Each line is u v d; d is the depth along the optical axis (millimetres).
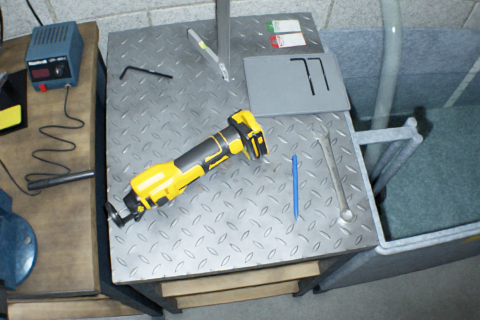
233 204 797
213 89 901
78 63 837
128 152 833
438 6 1035
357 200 809
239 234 774
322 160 842
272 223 785
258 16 995
